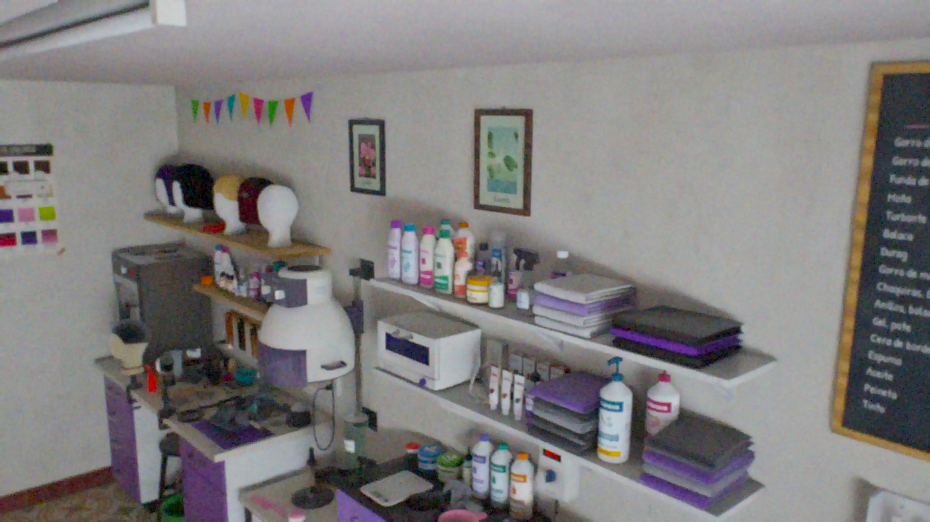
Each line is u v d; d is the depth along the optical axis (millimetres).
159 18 906
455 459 2793
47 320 4223
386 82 2925
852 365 1734
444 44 1768
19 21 1338
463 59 2215
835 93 1692
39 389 4252
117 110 4294
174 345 4213
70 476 4438
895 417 1679
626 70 2097
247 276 4074
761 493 1927
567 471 2369
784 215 1815
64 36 1210
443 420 2933
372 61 2331
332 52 2020
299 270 2935
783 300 1845
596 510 2395
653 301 2129
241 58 2268
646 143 2079
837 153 1706
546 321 2122
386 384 3199
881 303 1670
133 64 2598
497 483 2576
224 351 4436
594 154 2217
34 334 4191
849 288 1709
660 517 2210
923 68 1544
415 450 2941
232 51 2024
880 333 1680
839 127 1695
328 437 3556
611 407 2029
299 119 3452
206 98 4168
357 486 2749
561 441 2132
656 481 1901
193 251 4412
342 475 3389
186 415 3590
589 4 1132
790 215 1804
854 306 1706
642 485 1940
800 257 1799
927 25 1352
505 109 2440
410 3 1138
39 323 4199
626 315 1962
